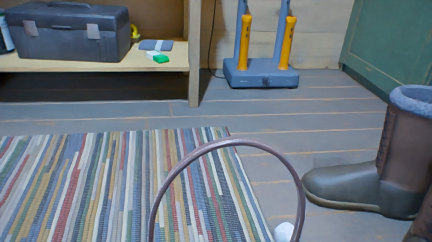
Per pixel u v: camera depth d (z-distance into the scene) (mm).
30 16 1108
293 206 845
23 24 1120
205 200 837
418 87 739
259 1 1569
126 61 1232
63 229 728
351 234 772
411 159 727
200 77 1604
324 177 841
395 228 797
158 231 739
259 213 801
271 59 1651
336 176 834
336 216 822
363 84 1627
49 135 1053
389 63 1388
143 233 733
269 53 1722
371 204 827
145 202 819
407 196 773
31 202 795
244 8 1450
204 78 1596
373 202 823
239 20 1477
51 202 799
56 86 1417
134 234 729
